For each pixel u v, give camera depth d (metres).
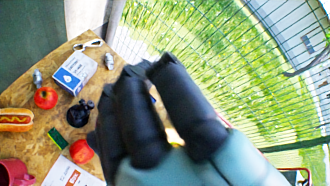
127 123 0.052
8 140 0.236
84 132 0.363
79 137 0.350
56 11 0.387
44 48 0.472
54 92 0.316
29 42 0.368
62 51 0.405
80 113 0.360
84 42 0.459
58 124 0.331
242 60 2.787
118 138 0.059
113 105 0.073
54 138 0.311
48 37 0.450
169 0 2.149
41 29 0.390
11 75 0.370
